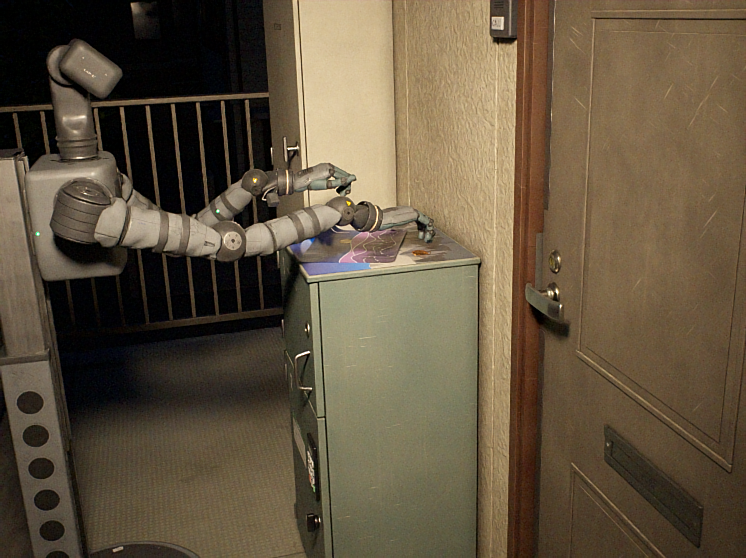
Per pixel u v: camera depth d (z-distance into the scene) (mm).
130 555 2084
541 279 1651
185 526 2574
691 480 1234
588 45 1381
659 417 1292
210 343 3993
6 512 2677
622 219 1335
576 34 1414
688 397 1216
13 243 1608
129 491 2773
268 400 3390
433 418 1948
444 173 2052
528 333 1679
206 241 1570
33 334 1667
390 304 1836
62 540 1795
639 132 1262
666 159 1204
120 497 2740
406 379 1900
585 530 1579
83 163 1600
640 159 1268
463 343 1913
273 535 2516
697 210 1148
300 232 1666
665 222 1223
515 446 1771
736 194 1068
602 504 1507
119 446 3065
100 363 3803
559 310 1471
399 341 1868
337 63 2313
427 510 2017
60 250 1576
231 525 2572
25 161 1642
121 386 3560
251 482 2803
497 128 1723
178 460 2956
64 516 1781
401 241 1983
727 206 1087
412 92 2224
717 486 1176
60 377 1782
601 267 1415
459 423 1971
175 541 2502
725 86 1066
